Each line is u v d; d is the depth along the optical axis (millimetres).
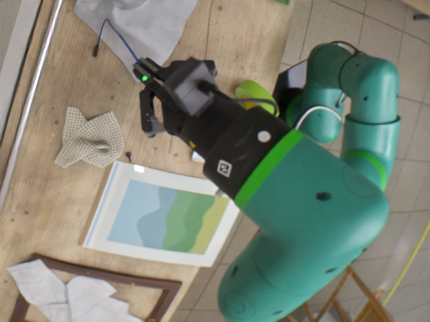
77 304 825
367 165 425
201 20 908
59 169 881
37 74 882
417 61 1713
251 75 895
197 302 1616
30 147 887
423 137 1666
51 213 871
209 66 414
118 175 873
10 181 879
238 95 860
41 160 884
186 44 903
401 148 1667
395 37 1729
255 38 902
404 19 1736
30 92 879
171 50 840
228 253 1645
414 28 1730
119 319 819
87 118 892
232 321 251
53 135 889
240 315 244
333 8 1749
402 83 1704
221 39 903
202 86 317
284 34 902
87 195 875
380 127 461
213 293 1620
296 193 237
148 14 868
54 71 902
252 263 258
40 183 879
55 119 892
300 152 262
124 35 852
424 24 1731
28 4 790
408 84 1702
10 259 858
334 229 198
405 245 1588
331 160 248
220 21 907
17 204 874
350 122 520
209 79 326
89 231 862
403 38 1727
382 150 453
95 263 856
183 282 845
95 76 900
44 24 911
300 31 1743
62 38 908
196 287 1628
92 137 874
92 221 864
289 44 1738
